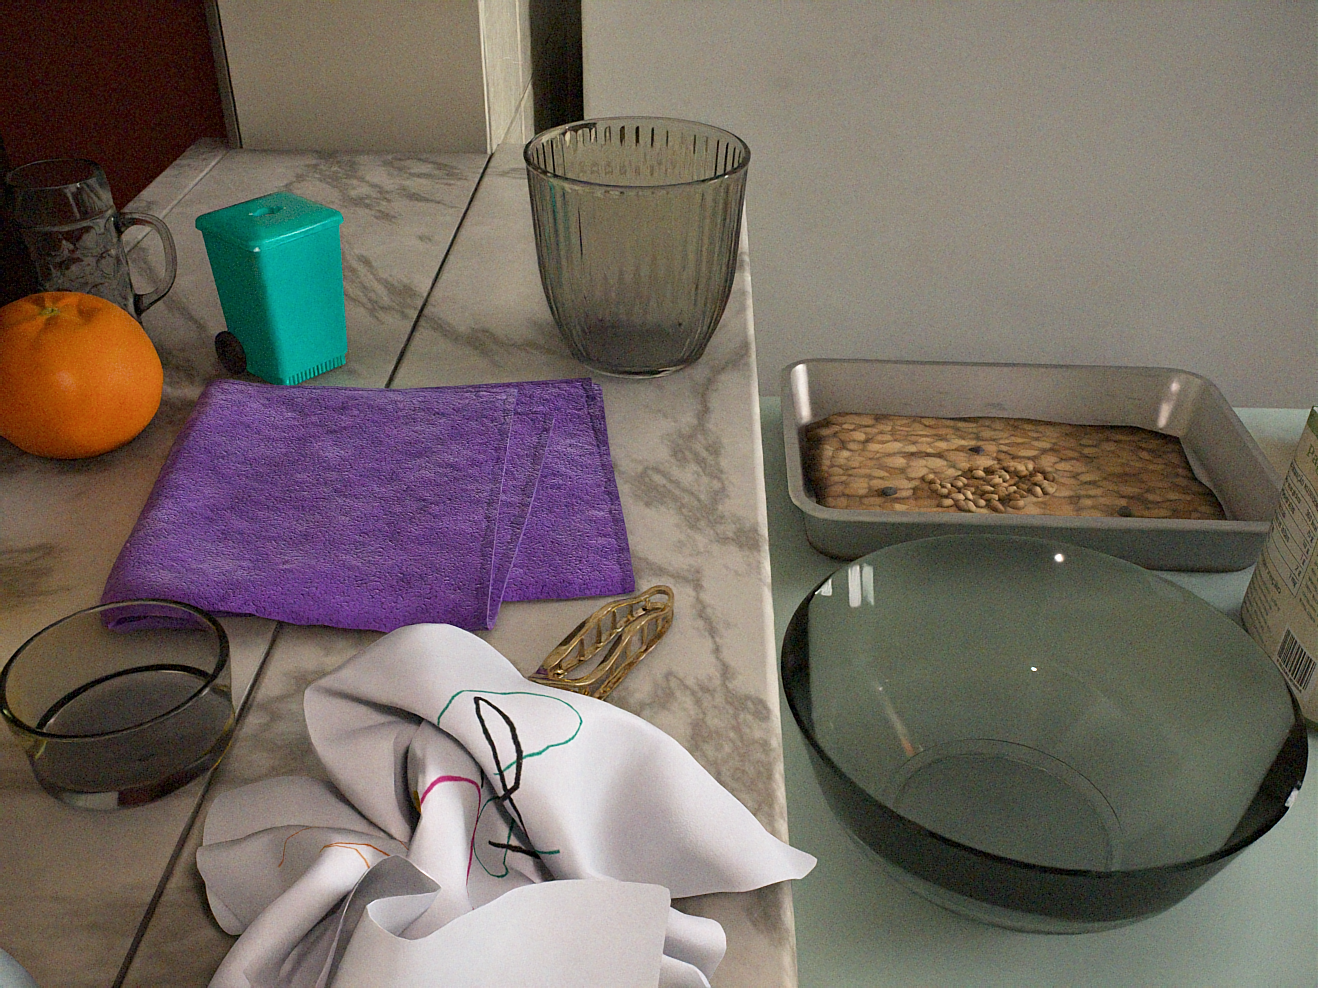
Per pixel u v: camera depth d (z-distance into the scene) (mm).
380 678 267
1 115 1184
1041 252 967
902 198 947
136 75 1161
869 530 774
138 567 381
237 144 751
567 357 530
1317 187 933
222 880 268
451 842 246
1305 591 662
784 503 851
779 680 702
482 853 264
